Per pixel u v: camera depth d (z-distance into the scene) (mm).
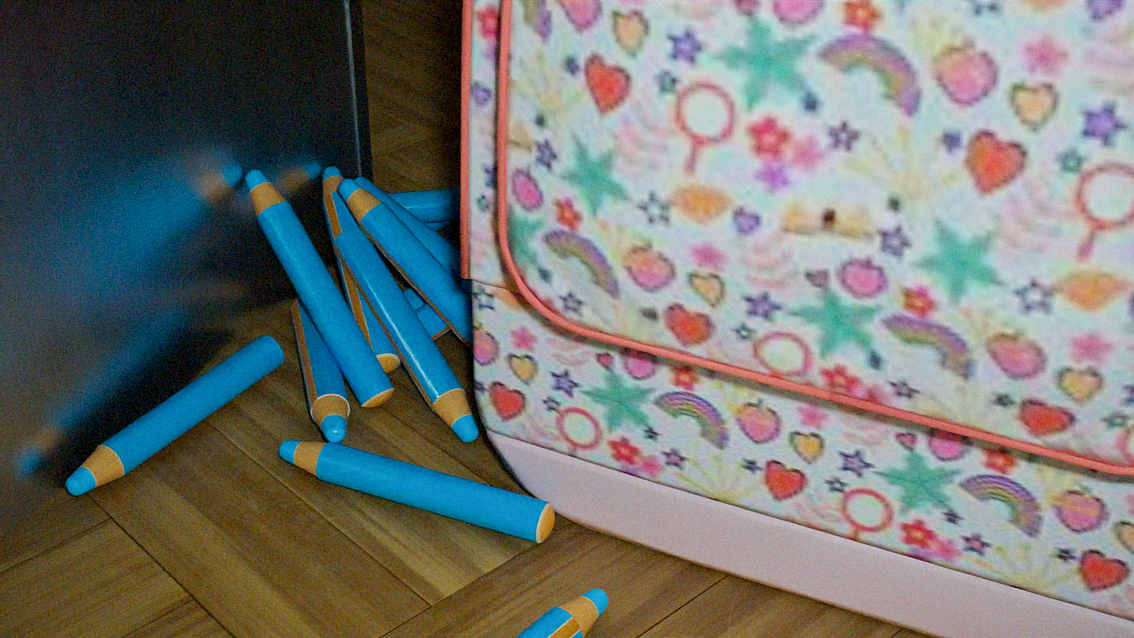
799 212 400
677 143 406
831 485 497
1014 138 364
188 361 633
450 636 511
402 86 906
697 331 445
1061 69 350
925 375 415
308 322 646
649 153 411
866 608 517
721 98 393
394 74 922
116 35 543
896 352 416
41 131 519
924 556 495
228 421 615
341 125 699
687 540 537
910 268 393
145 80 564
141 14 552
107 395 588
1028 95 357
